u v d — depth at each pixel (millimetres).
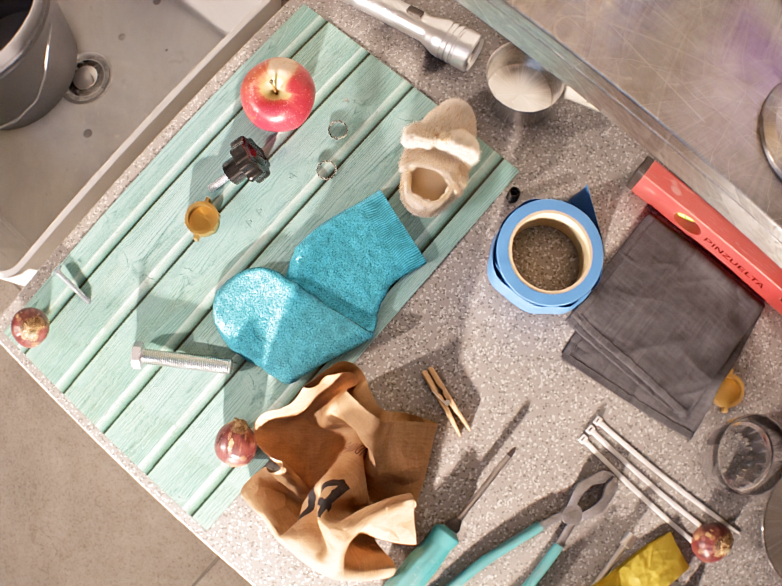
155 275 921
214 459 886
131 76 1352
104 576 1735
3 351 1822
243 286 911
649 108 422
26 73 1196
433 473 885
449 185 896
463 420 884
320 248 917
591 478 874
